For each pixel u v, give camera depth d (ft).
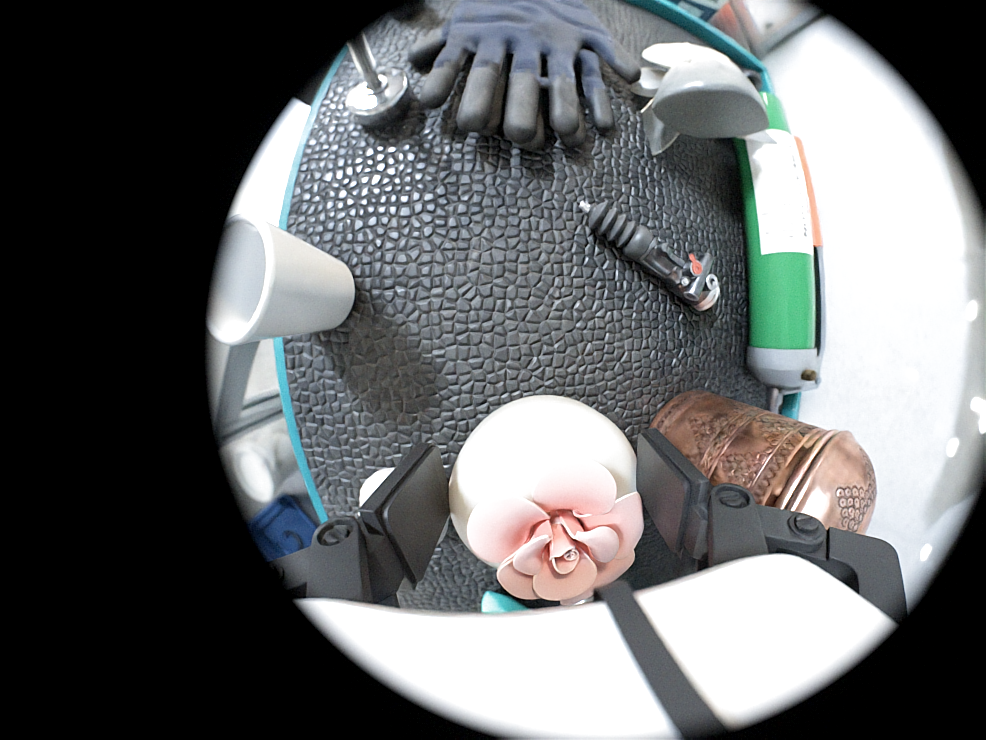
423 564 0.164
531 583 0.203
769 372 0.565
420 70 0.285
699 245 0.586
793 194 0.480
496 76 0.304
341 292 0.274
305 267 0.188
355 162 0.278
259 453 1.444
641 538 0.607
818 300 0.599
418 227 0.349
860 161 0.482
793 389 0.589
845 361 0.641
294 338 0.270
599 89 0.407
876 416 0.538
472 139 0.361
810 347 0.524
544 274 0.447
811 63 0.477
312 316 0.222
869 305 0.556
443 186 0.356
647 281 0.535
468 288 0.397
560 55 0.332
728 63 0.334
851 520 0.201
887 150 0.391
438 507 0.225
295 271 0.170
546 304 0.455
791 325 0.522
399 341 0.357
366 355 0.334
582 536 0.208
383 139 0.292
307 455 0.285
